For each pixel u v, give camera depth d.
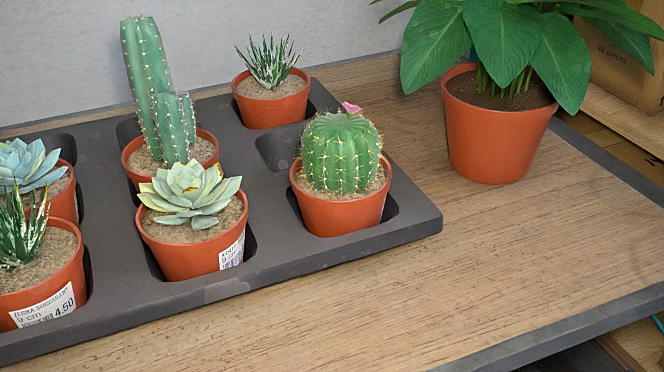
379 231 0.510
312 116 0.700
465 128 0.602
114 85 0.999
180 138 0.526
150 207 0.468
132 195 0.566
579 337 0.481
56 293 0.440
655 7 0.864
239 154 0.617
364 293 0.512
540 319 0.483
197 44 1.016
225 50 1.040
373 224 0.532
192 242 0.455
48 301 0.438
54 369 0.456
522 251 0.549
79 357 0.465
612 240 0.558
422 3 0.542
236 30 1.029
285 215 0.532
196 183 0.466
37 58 0.930
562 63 0.493
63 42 0.932
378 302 0.503
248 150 0.622
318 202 0.498
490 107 0.586
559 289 0.509
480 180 0.635
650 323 1.075
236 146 0.630
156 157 0.557
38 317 0.441
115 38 0.959
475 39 0.484
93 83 0.984
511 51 0.483
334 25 1.095
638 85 0.924
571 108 0.474
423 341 0.468
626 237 0.561
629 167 0.653
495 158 0.608
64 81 0.964
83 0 0.911
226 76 1.067
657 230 0.567
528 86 0.623
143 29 0.490
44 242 0.469
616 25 0.538
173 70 1.024
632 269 0.526
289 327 0.483
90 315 0.441
